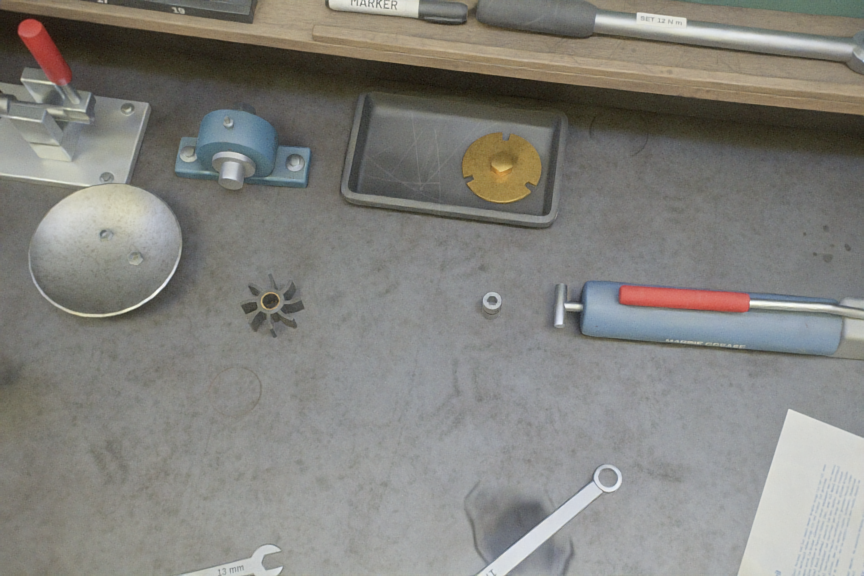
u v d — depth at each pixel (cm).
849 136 108.5
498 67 93.2
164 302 101.0
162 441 95.6
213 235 103.8
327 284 101.8
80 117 100.0
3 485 94.0
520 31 94.3
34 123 98.8
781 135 108.5
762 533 92.5
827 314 94.7
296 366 98.4
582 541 92.2
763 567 91.3
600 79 92.8
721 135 108.5
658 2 95.5
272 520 92.8
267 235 103.8
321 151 107.7
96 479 94.2
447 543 92.0
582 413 96.7
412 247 103.4
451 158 107.1
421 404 97.0
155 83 110.7
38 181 105.1
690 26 91.5
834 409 97.0
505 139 108.0
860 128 107.6
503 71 93.7
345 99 110.2
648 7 95.3
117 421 96.3
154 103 109.8
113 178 104.7
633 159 107.4
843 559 91.7
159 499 93.5
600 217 104.8
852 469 94.7
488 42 93.8
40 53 90.7
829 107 92.3
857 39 91.5
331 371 98.3
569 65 91.5
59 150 103.4
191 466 94.7
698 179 106.5
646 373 98.3
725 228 104.3
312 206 105.2
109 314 96.8
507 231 104.1
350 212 104.9
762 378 98.2
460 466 94.7
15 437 95.7
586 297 95.7
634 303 93.5
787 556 91.7
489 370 98.4
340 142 108.1
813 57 92.2
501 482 94.2
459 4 93.3
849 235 104.0
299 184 105.0
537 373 98.3
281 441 95.6
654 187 106.1
